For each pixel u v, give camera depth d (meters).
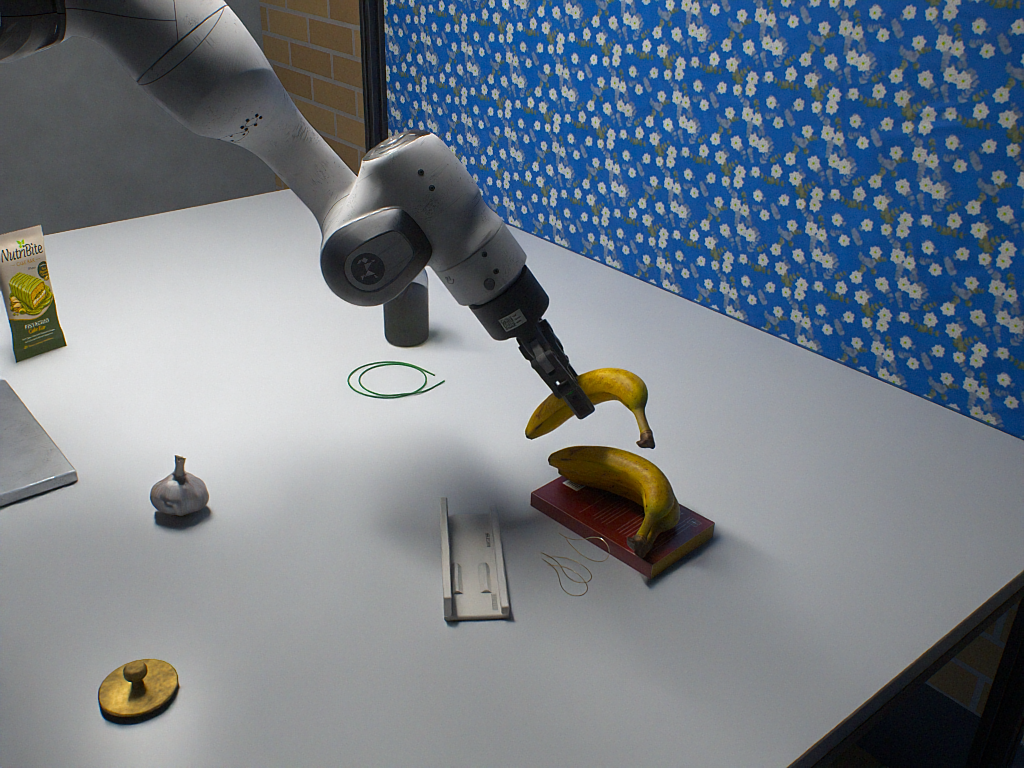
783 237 1.496
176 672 0.880
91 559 1.031
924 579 1.033
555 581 1.017
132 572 1.014
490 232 0.978
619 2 1.617
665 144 1.626
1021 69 1.165
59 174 2.575
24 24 0.818
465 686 0.885
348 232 0.951
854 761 1.565
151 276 1.724
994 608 1.029
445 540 1.025
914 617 0.980
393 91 2.199
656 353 1.497
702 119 1.552
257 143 0.996
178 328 1.538
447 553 1.005
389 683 0.886
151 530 1.078
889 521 1.124
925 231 1.316
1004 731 1.374
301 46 2.632
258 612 0.965
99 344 1.481
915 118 1.283
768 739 0.839
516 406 1.342
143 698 0.851
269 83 0.923
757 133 1.480
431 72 2.070
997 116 1.202
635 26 1.605
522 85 1.859
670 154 1.624
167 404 1.325
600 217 1.796
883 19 1.279
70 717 0.843
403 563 1.037
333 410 1.321
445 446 1.246
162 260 1.792
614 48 1.654
